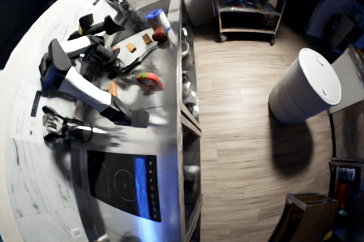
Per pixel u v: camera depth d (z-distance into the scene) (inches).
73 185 18.17
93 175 20.90
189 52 49.92
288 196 33.85
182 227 15.58
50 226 7.62
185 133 44.10
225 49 54.44
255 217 37.78
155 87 19.90
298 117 28.98
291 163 37.87
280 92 32.30
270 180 39.65
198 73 55.73
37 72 9.56
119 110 16.08
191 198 39.52
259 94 46.76
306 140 36.86
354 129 14.24
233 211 41.32
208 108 51.74
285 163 38.86
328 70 14.46
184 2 42.23
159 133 18.27
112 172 19.40
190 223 23.86
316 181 30.79
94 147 22.06
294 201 28.25
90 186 20.87
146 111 19.04
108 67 18.80
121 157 19.27
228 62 52.83
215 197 44.66
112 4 25.38
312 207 18.26
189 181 35.68
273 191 38.15
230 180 44.50
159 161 17.55
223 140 48.04
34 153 9.96
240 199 41.72
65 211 13.50
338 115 24.41
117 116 17.26
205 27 60.69
